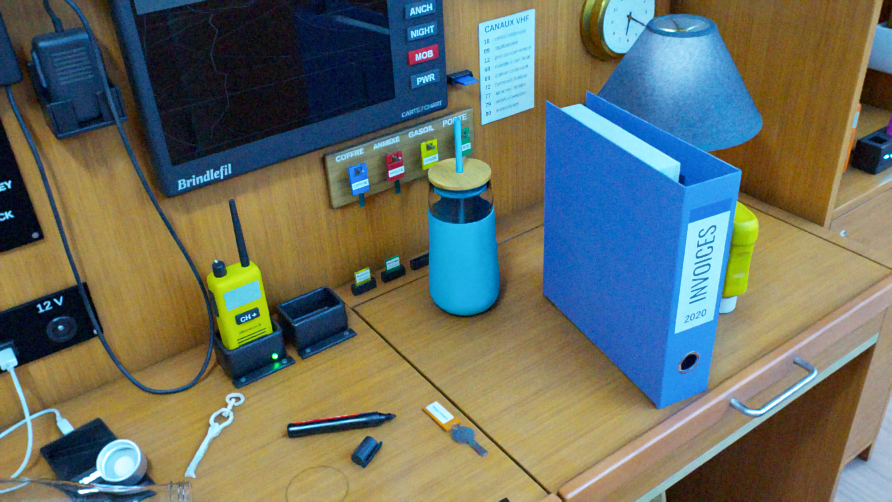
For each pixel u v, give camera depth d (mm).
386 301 1134
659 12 1325
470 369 1004
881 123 1491
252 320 996
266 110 951
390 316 1104
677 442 904
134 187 931
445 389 975
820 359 1113
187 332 1054
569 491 820
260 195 1032
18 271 894
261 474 877
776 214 1277
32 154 852
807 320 1051
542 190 1339
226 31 883
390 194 1155
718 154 1361
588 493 834
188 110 896
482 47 1138
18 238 873
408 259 1222
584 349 1025
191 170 928
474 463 874
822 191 1222
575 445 889
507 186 1287
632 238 881
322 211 1098
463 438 903
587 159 923
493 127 1217
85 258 932
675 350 888
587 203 949
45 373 962
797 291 1104
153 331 1024
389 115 1057
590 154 914
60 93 804
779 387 1071
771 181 1292
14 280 895
